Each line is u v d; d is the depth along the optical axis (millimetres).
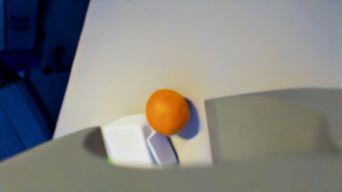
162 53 209
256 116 56
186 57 195
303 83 148
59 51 1534
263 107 52
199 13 174
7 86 698
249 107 59
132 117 249
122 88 263
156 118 178
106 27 242
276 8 142
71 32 1452
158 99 181
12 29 1401
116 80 264
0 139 681
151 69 225
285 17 141
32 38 1571
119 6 220
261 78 164
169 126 178
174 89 216
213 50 178
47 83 788
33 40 1591
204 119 208
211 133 96
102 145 64
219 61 178
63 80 844
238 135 67
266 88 164
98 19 245
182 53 196
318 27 133
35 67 1866
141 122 213
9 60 1592
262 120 54
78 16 1350
